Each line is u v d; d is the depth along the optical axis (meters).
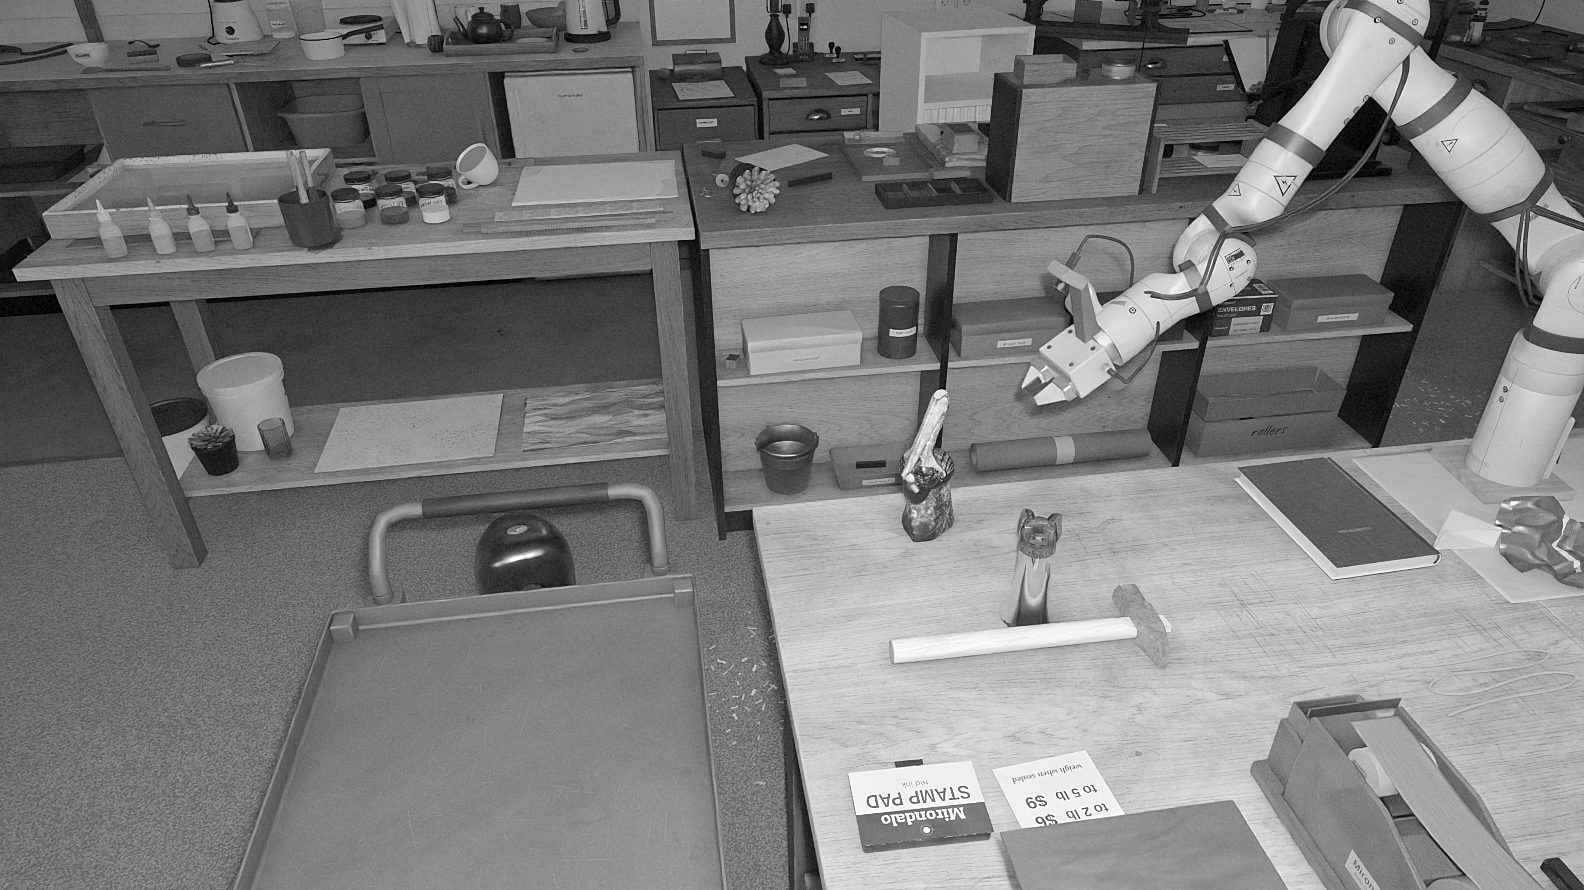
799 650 1.150
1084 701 1.082
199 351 2.856
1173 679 1.108
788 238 2.302
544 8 4.218
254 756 2.144
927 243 2.575
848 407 2.797
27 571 2.668
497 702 1.168
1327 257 2.776
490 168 2.570
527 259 2.374
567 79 3.763
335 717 1.151
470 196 2.544
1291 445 2.914
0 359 3.691
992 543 1.313
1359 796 0.844
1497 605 1.205
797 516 1.365
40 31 4.008
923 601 1.219
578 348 3.729
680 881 0.973
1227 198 1.254
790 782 1.575
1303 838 0.920
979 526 1.343
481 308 4.030
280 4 3.999
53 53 3.804
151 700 2.280
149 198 2.181
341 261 2.311
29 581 2.634
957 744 1.034
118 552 2.733
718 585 2.599
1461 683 1.100
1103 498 1.395
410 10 3.844
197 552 2.667
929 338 2.649
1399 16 1.147
